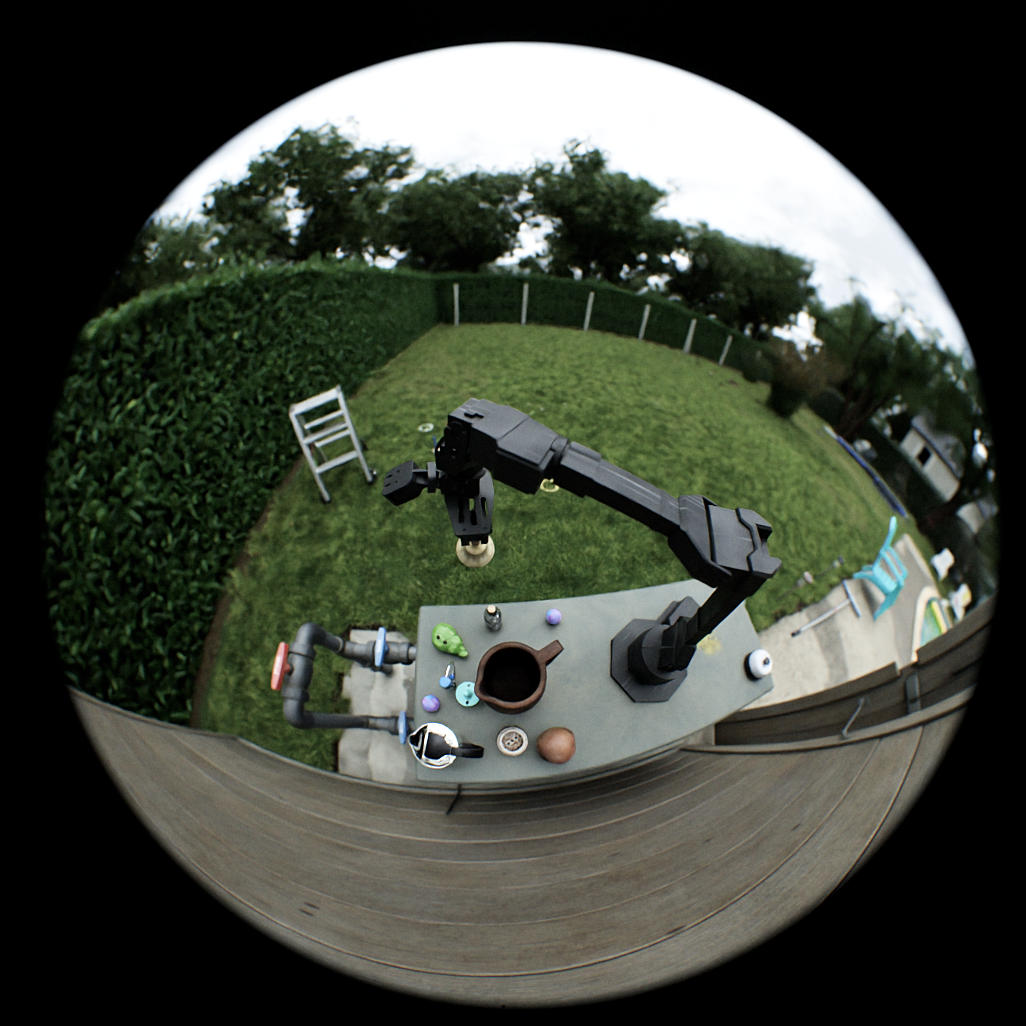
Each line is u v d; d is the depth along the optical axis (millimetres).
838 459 4081
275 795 302
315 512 1690
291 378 1839
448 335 6353
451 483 306
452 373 3729
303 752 689
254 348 1214
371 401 3020
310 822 257
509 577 1468
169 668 482
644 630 558
